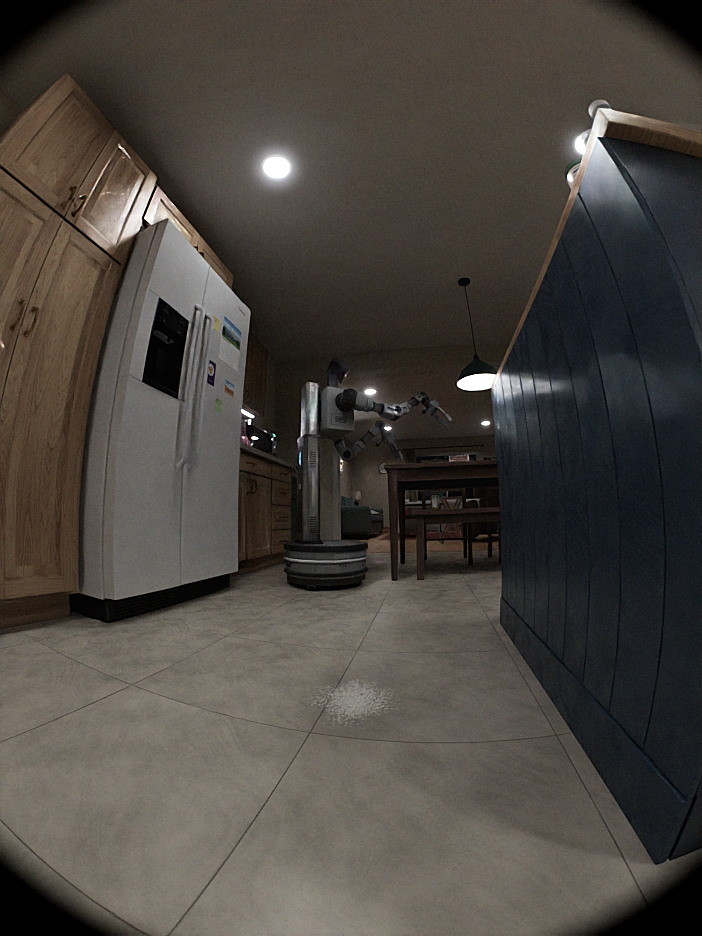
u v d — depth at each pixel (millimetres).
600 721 359
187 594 1493
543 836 239
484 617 1242
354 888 204
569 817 257
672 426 278
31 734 346
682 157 245
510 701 601
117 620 1075
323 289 2995
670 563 277
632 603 346
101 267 1117
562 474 616
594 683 411
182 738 472
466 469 2192
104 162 986
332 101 1260
